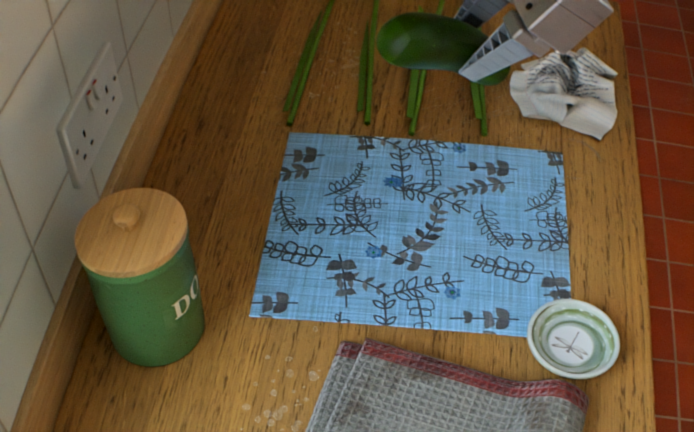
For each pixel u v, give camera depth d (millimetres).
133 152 1032
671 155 2432
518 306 991
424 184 1080
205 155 1106
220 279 1005
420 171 1092
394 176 1086
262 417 918
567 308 969
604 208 1073
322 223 1045
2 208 749
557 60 1126
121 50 959
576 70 1164
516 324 979
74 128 854
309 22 1254
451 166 1097
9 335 803
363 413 905
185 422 913
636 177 1103
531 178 1091
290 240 1032
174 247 821
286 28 1246
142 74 1044
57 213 872
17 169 764
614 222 1062
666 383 2045
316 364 950
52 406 900
